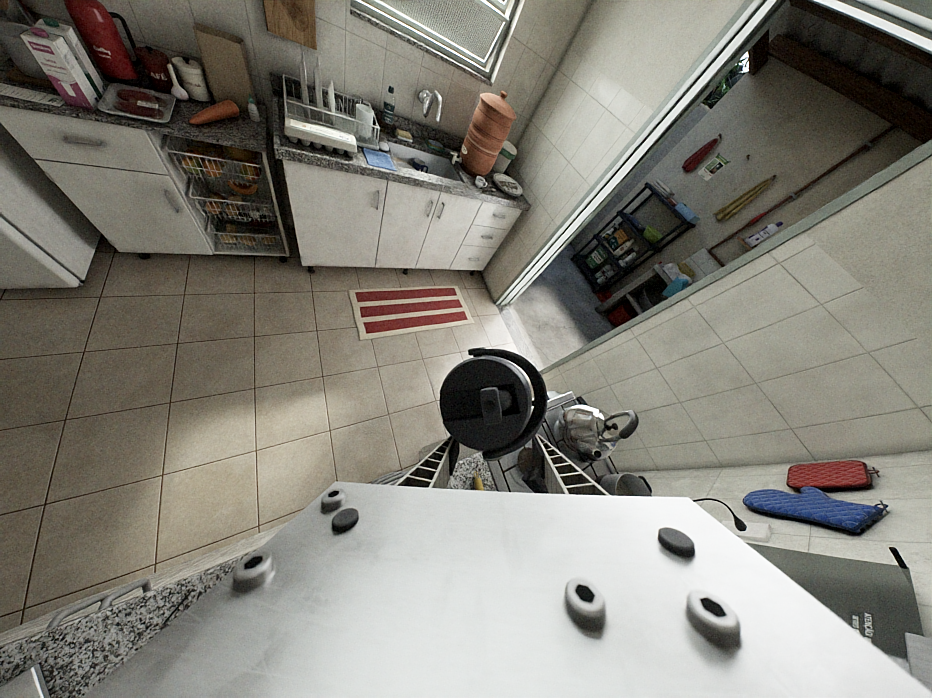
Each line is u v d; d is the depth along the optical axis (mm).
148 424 1012
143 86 952
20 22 770
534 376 178
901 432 656
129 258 1295
